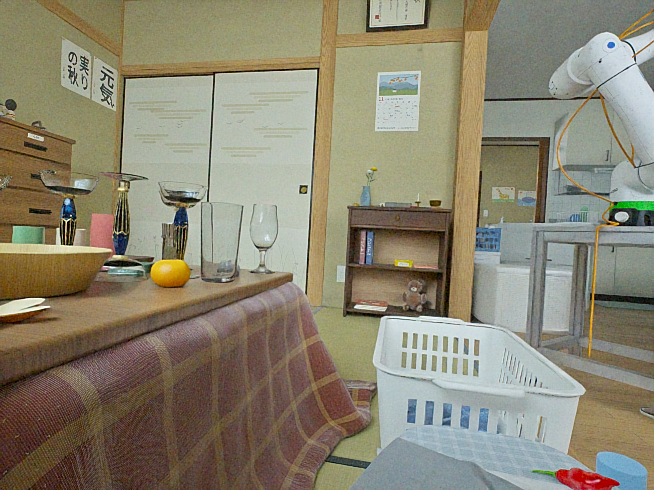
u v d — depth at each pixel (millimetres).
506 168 6526
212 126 2842
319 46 2664
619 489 438
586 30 3073
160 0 2921
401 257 2533
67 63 2523
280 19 2723
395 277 2541
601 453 524
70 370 311
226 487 524
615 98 1088
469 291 2347
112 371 344
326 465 781
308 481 689
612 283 3814
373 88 2587
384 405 680
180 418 435
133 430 354
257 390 671
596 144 4035
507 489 419
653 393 1303
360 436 906
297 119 2708
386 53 2569
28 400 267
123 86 3037
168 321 456
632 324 2625
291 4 2705
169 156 2951
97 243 900
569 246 3226
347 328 2026
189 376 453
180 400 438
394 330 1157
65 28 2494
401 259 2387
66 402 283
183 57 2882
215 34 2827
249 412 625
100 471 305
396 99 2552
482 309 2323
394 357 1149
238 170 2802
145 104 2994
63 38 2480
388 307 2450
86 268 495
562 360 1242
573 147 4080
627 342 2062
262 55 2751
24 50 2235
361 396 1043
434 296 2490
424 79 2518
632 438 971
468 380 633
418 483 421
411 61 2535
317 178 2657
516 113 4530
